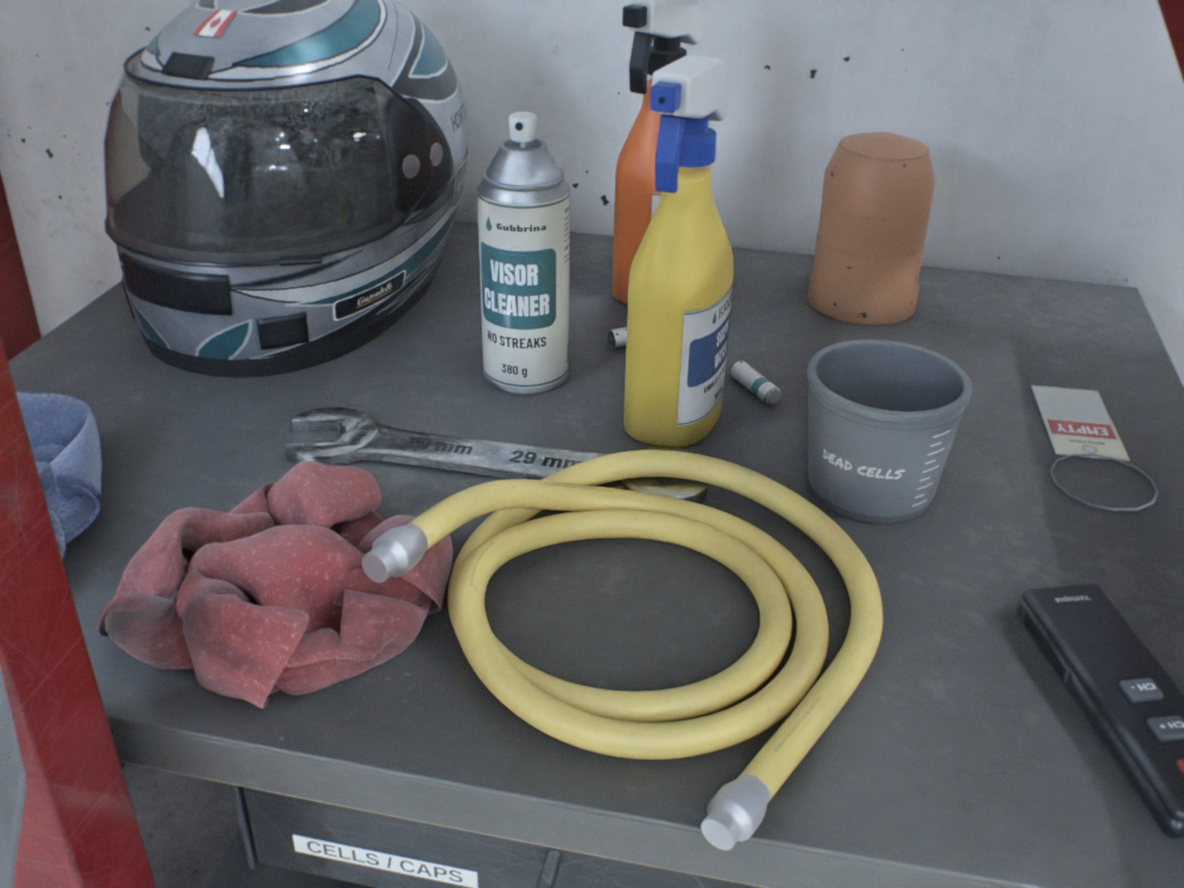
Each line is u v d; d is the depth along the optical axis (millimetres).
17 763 407
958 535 711
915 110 1024
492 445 777
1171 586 669
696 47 1038
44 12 1159
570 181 1130
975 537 709
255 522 655
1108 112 989
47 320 1360
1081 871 497
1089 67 974
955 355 921
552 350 845
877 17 992
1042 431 821
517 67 1083
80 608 639
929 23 985
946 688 595
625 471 732
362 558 581
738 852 518
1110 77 974
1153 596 661
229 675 551
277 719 569
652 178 924
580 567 678
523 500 676
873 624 613
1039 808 527
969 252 1079
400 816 558
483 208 796
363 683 592
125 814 569
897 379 758
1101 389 876
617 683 595
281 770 560
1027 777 543
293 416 824
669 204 727
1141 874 496
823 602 654
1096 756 555
